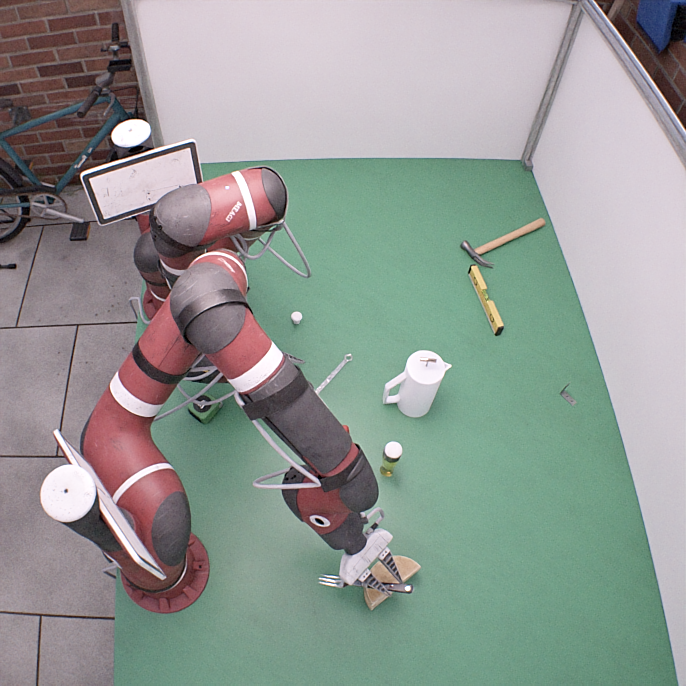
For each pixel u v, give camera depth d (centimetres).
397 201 189.8
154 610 121.3
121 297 253.1
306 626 122.8
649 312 134.9
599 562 132.2
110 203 123.6
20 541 195.1
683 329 121.2
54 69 228.4
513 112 185.8
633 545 134.5
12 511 200.6
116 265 262.1
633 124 134.2
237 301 82.7
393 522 136.2
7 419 219.8
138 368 100.7
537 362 160.9
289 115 181.7
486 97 180.1
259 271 172.3
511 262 179.1
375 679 117.3
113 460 101.3
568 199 175.4
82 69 230.9
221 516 134.8
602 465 145.6
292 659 118.8
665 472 128.8
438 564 131.4
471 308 169.2
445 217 187.2
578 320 169.1
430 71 170.6
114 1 205.8
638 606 126.4
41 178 281.7
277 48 159.9
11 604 182.8
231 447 143.9
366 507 97.7
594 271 162.2
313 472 103.8
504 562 132.0
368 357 159.1
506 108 184.2
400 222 185.0
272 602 125.1
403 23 155.6
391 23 155.4
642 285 137.4
